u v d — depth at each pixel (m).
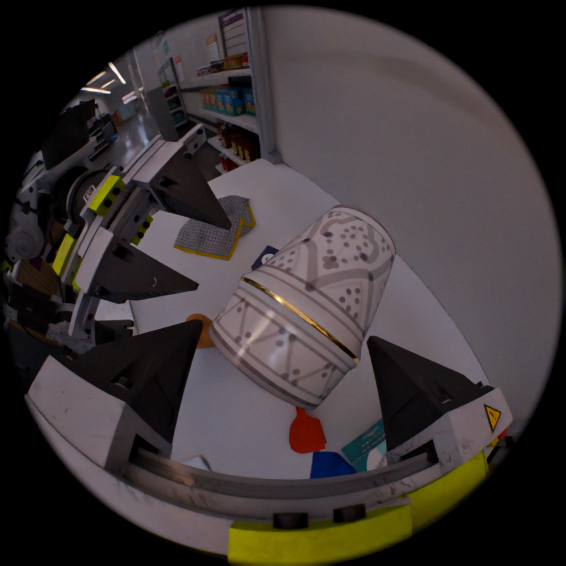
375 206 0.437
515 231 0.148
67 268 0.086
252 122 0.847
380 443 0.223
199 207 0.120
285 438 0.307
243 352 0.081
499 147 0.101
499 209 0.164
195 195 0.119
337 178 0.488
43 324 0.166
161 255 0.497
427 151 0.232
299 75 0.303
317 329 0.079
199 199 0.120
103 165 3.057
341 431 0.306
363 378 0.348
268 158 0.639
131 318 0.412
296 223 0.513
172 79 2.011
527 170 0.073
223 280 0.452
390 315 0.397
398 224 0.406
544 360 0.104
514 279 0.180
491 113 0.072
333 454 0.283
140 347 0.061
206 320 0.361
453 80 0.083
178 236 0.496
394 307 0.404
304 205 0.541
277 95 0.414
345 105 0.297
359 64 0.185
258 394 0.347
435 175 0.250
